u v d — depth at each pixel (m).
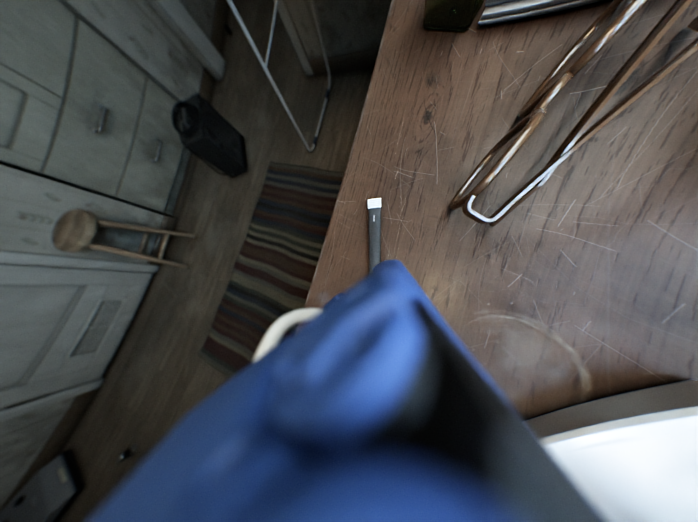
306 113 1.370
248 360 1.230
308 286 1.157
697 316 0.109
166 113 1.561
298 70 1.442
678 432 0.095
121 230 1.474
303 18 1.160
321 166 1.265
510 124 0.144
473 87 0.156
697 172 0.116
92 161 1.350
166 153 1.589
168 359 1.468
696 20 0.122
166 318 1.548
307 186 1.274
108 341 1.588
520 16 0.150
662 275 0.113
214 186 1.600
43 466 1.586
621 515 0.097
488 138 0.147
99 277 1.457
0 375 1.345
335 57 1.254
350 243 0.172
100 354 1.581
